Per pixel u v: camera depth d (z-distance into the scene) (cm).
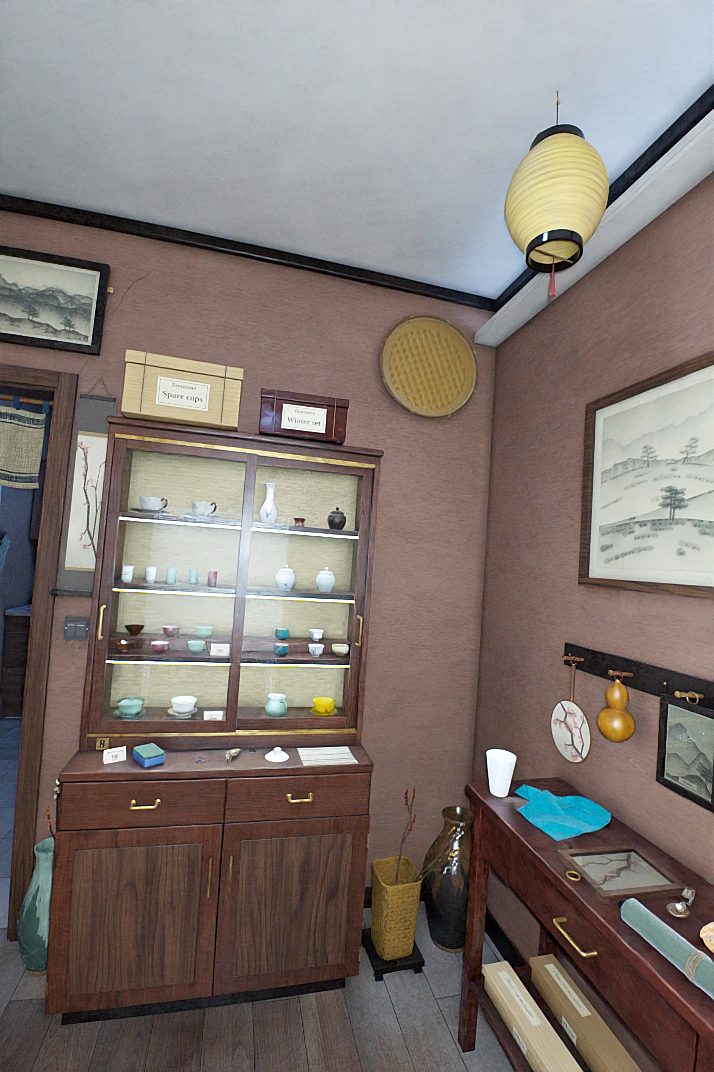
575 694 148.4
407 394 204.6
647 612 124.4
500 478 204.7
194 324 184.1
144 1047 128.3
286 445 163.6
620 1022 118.7
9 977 145.6
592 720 140.3
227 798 140.7
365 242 182.8
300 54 113.0
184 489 179.3
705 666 107.1
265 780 143.7
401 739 199.6
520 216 112.5
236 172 151.9
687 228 120.0
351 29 106.5
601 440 145.2
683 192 120.6
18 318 167.6
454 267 194.4
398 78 117.6
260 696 183.8
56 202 169.3
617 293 143.7
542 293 172.1
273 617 186.1
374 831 195.3
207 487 181.5
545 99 119.9
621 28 101.3
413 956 163.0
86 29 108.8
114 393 176.0
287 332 193.3
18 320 167.6
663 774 110.0
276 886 143.1
